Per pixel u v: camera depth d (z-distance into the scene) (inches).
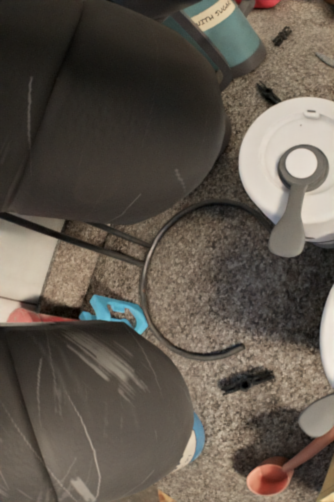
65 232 14.60
